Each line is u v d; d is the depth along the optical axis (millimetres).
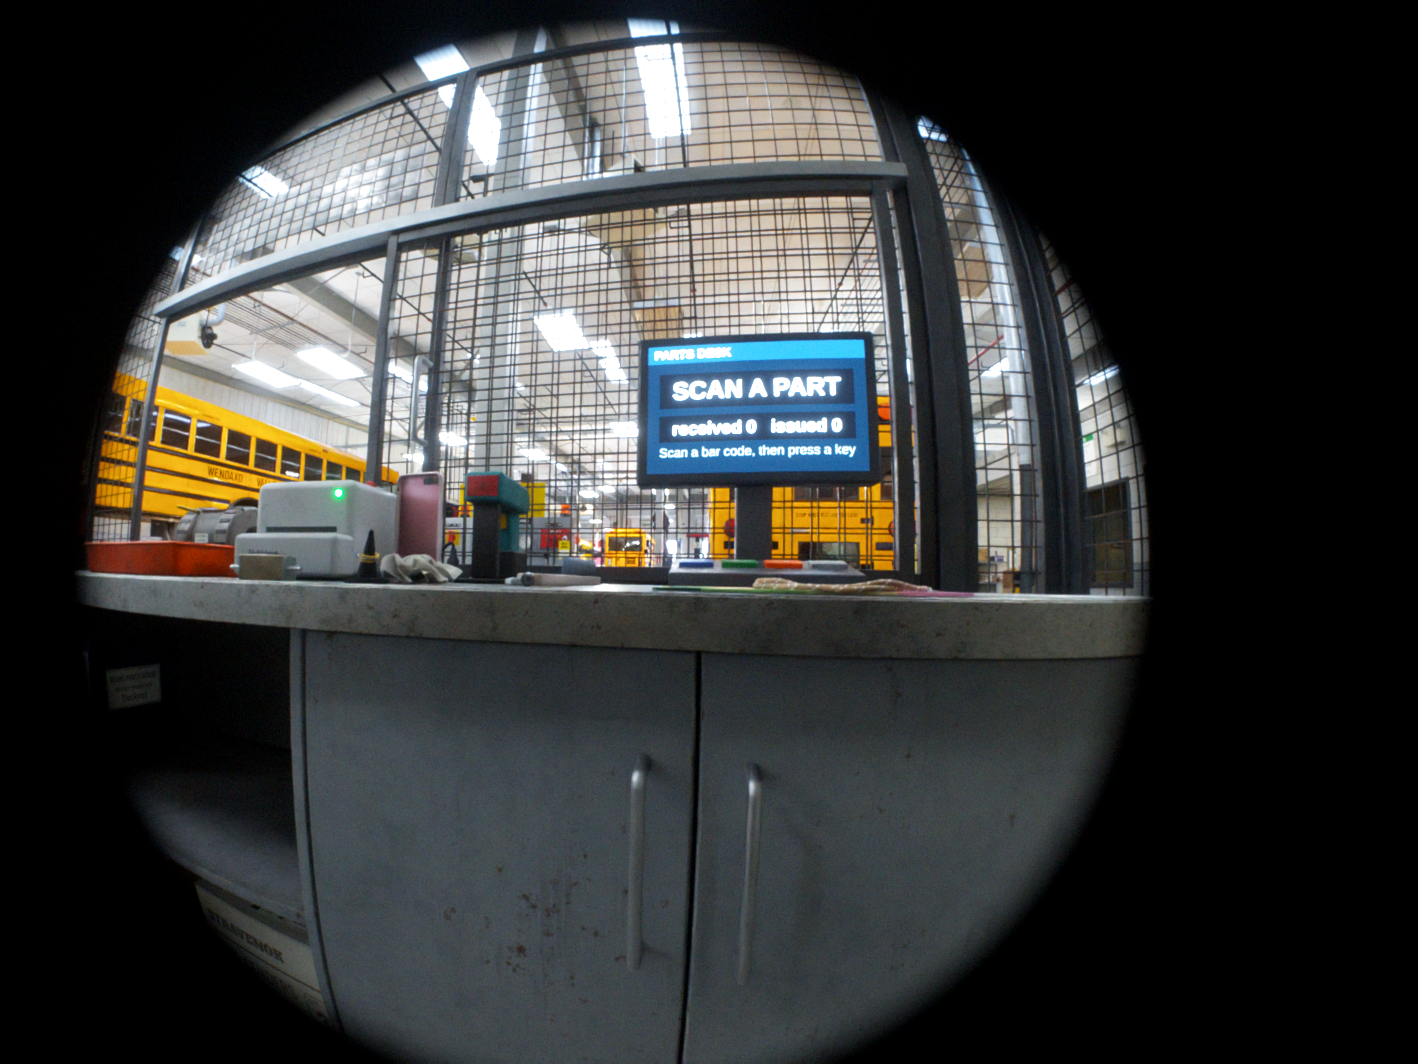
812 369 749
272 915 662
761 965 387
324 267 1148
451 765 450
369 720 469
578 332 7567
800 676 392
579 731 426
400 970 456
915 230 855
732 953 392
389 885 460
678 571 648
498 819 439
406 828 458
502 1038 432
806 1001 377
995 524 9325
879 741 377
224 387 13453
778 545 4986
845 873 377
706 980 395
